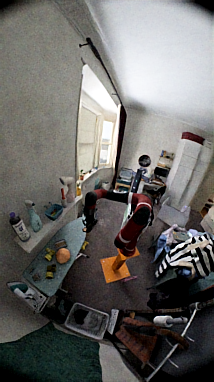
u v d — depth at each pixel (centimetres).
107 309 83.7
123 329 38.4
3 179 41.3
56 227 106.3
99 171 326.3
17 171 49.3
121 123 226.4
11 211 49.6
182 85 85.8
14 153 44.1
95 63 72.1
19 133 42.7
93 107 177.9
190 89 85.5
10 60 15.7
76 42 35.9
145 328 19.8
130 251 96.7
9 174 44.4
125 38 37.4
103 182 344.7
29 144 52.1
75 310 77.6
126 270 137.8
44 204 80.8
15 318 24.2
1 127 31.5
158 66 67.6
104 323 60.8
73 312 71.9
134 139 310.6
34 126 50.4
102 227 222.3
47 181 78.6
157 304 74.4
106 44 48.4
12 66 18.7
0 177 39.3
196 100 104.6
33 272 59.5
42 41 19.2
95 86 109.6
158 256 130.1
